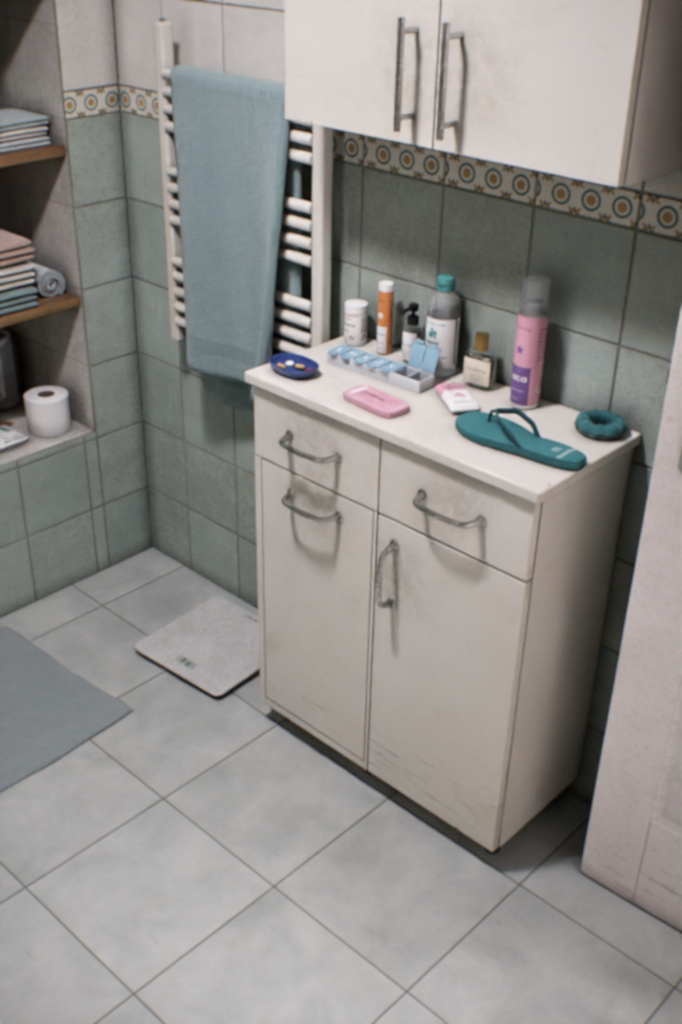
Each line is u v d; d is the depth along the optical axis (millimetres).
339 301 2328
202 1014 1894
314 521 2162
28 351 3000
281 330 2368
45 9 2422
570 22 1534
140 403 2977
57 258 2739
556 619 1969
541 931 2057
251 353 2446
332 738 2383
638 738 1951
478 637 1957
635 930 2062
